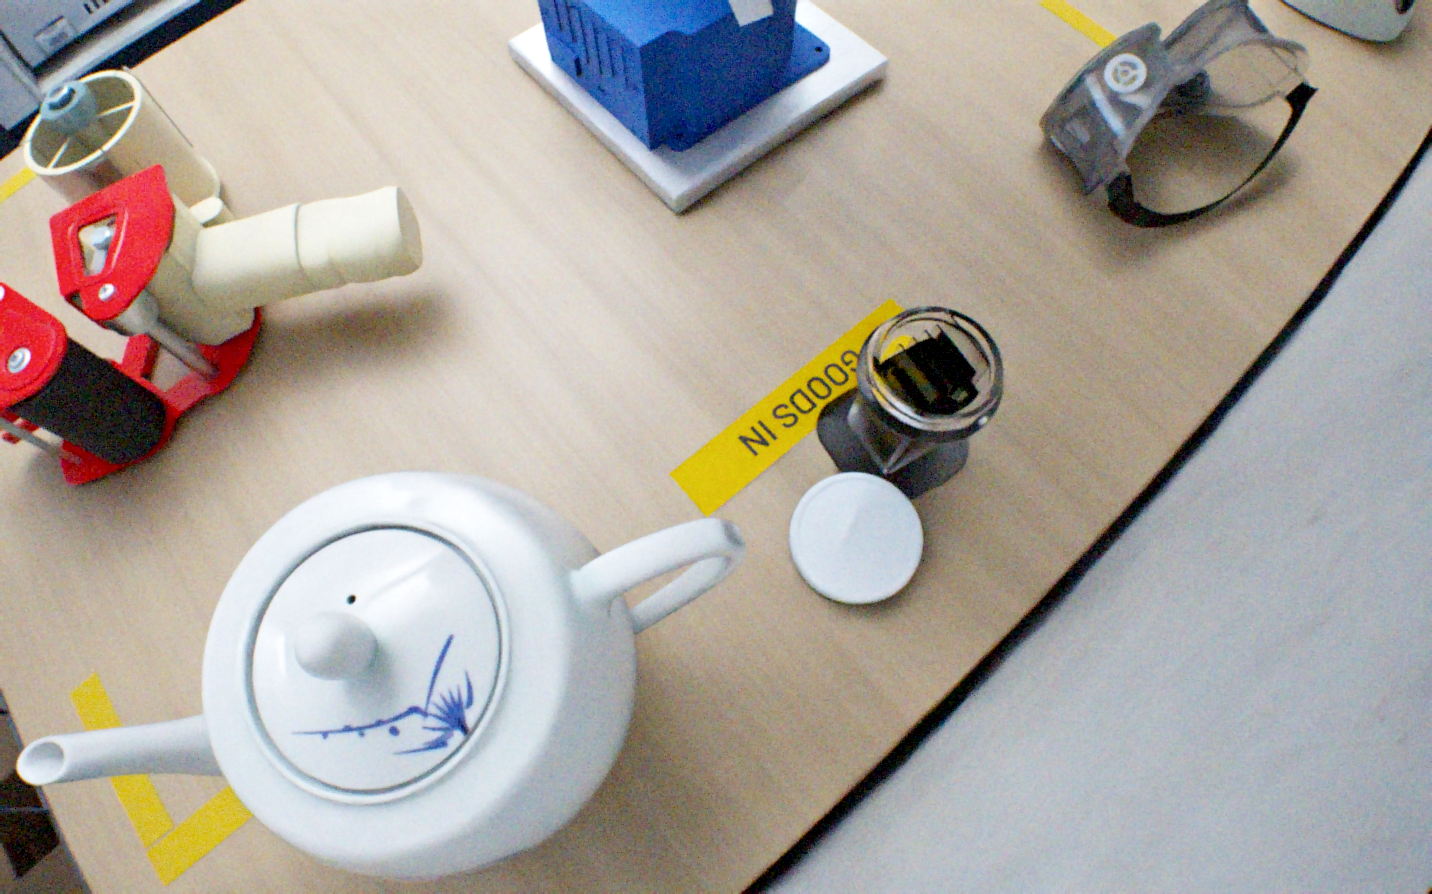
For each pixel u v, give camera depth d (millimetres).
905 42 487
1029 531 356
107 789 309
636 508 362
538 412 383
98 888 291
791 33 433
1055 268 415
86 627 339
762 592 346
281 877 297
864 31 492
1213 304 406
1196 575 229
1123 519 403
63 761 195
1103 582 323
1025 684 286
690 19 370
